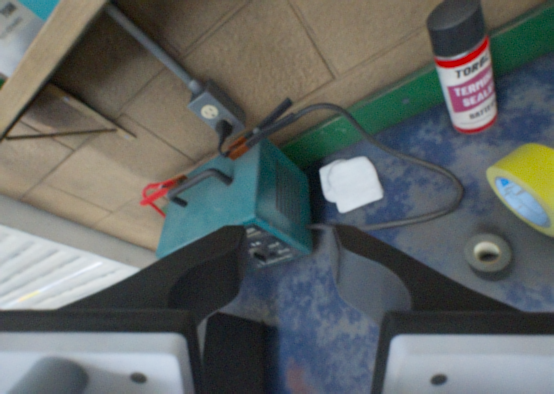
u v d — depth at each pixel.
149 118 0.617
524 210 0.388
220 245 0.102
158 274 0.084
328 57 0.513
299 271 0.580
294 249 0.549
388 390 0.051
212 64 0.520
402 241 0.485
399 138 0.590
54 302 1.516
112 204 0.885
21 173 0.759
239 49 0.498
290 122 0.492
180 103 0.587
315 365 0.472
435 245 0.451
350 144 0.659
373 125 0.613
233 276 0.103
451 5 0.368
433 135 0.546
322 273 0.546
